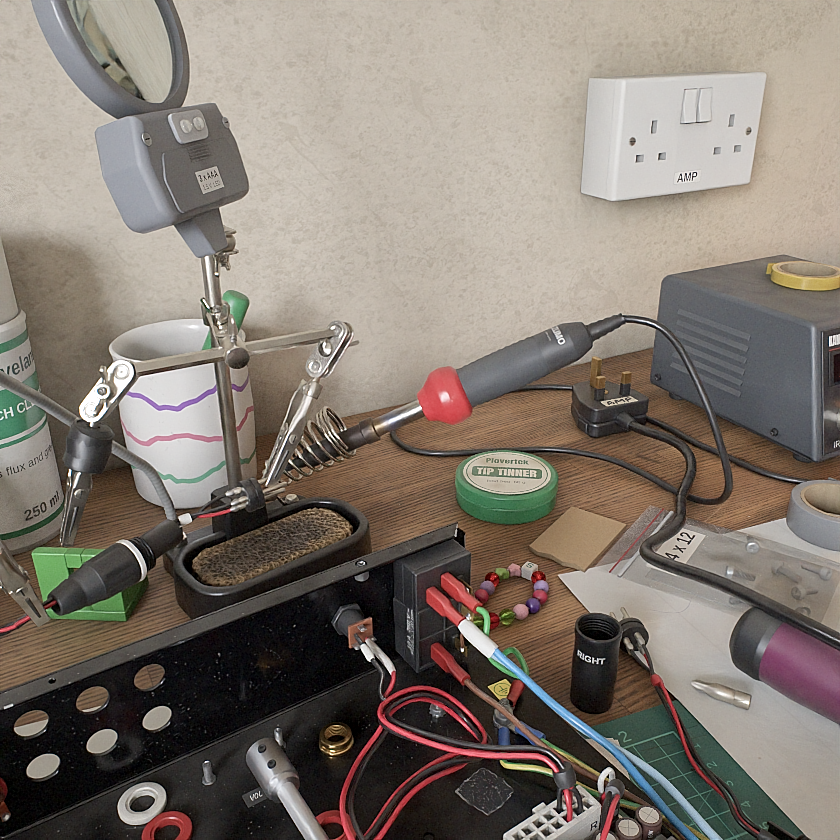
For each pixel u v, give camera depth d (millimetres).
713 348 604
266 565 431
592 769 298
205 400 493
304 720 330
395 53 560
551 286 695
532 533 492
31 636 414
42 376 532
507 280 672
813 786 326
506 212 647
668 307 637
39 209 495
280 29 520
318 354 398
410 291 634
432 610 338
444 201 619
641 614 423
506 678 350
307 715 332
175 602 438
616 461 557
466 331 672
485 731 316
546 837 242
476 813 290
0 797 272
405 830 284
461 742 261
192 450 501
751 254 792
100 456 353
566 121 642
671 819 270
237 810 292
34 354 525
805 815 313
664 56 661
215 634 302
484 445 596
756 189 763
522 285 681
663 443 595
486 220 642
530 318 697
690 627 414
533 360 452
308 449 463
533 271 681
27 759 278
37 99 474
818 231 824
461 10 570
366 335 630
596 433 600
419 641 339
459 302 658
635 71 654
